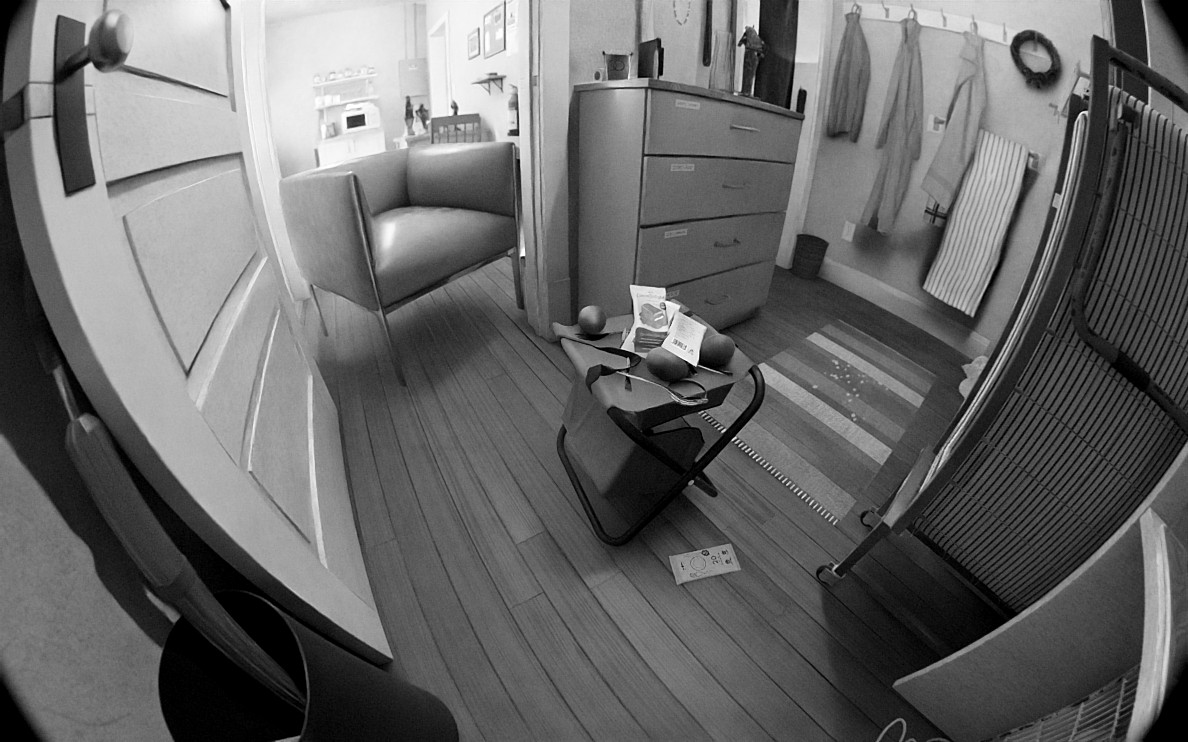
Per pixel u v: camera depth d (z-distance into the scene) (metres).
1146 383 0.115
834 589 0.673
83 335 0.119
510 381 1.284
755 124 1.053
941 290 1.462
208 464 0.272
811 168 1.904
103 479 0.130
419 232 1.170
